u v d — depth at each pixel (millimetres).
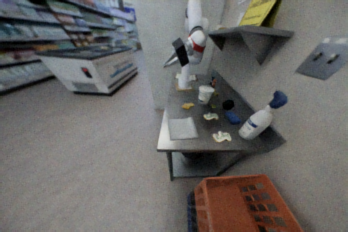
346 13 270
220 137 483
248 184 529
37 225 762
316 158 318
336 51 282
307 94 346
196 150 435
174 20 1081
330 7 299
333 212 280
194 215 574
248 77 645
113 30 5336
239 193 589
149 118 1834
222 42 1007
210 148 439
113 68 2293
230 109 711
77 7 3353
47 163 1098
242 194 576
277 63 456
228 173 852
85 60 1705
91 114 1769
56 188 941
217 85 1069
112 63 2254
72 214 823
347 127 262
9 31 2022
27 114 1625
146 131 1587
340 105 274
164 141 444
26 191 905
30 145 1235
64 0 3166
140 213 865
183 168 982
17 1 2131
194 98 788
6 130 1364
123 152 1279
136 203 913
